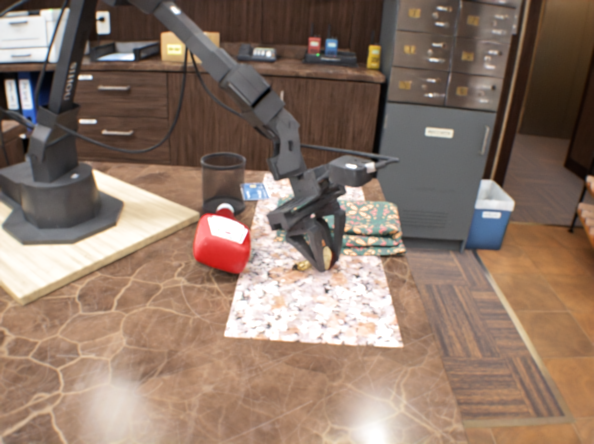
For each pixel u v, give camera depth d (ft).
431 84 6.429
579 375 5.043
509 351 5.479
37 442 1.192
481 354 5.426
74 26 1.890
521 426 4.364
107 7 7.336
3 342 1.561
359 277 2.161
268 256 2.290
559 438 4.182
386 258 2.342
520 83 7.721
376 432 1.349
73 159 2.379
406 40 6.164
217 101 2.176
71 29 1.898
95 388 1.425
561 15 14.506
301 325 1.814
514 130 8.124
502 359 5.341
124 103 6.646
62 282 1.920
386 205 2.732
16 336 1.602
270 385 1.513
